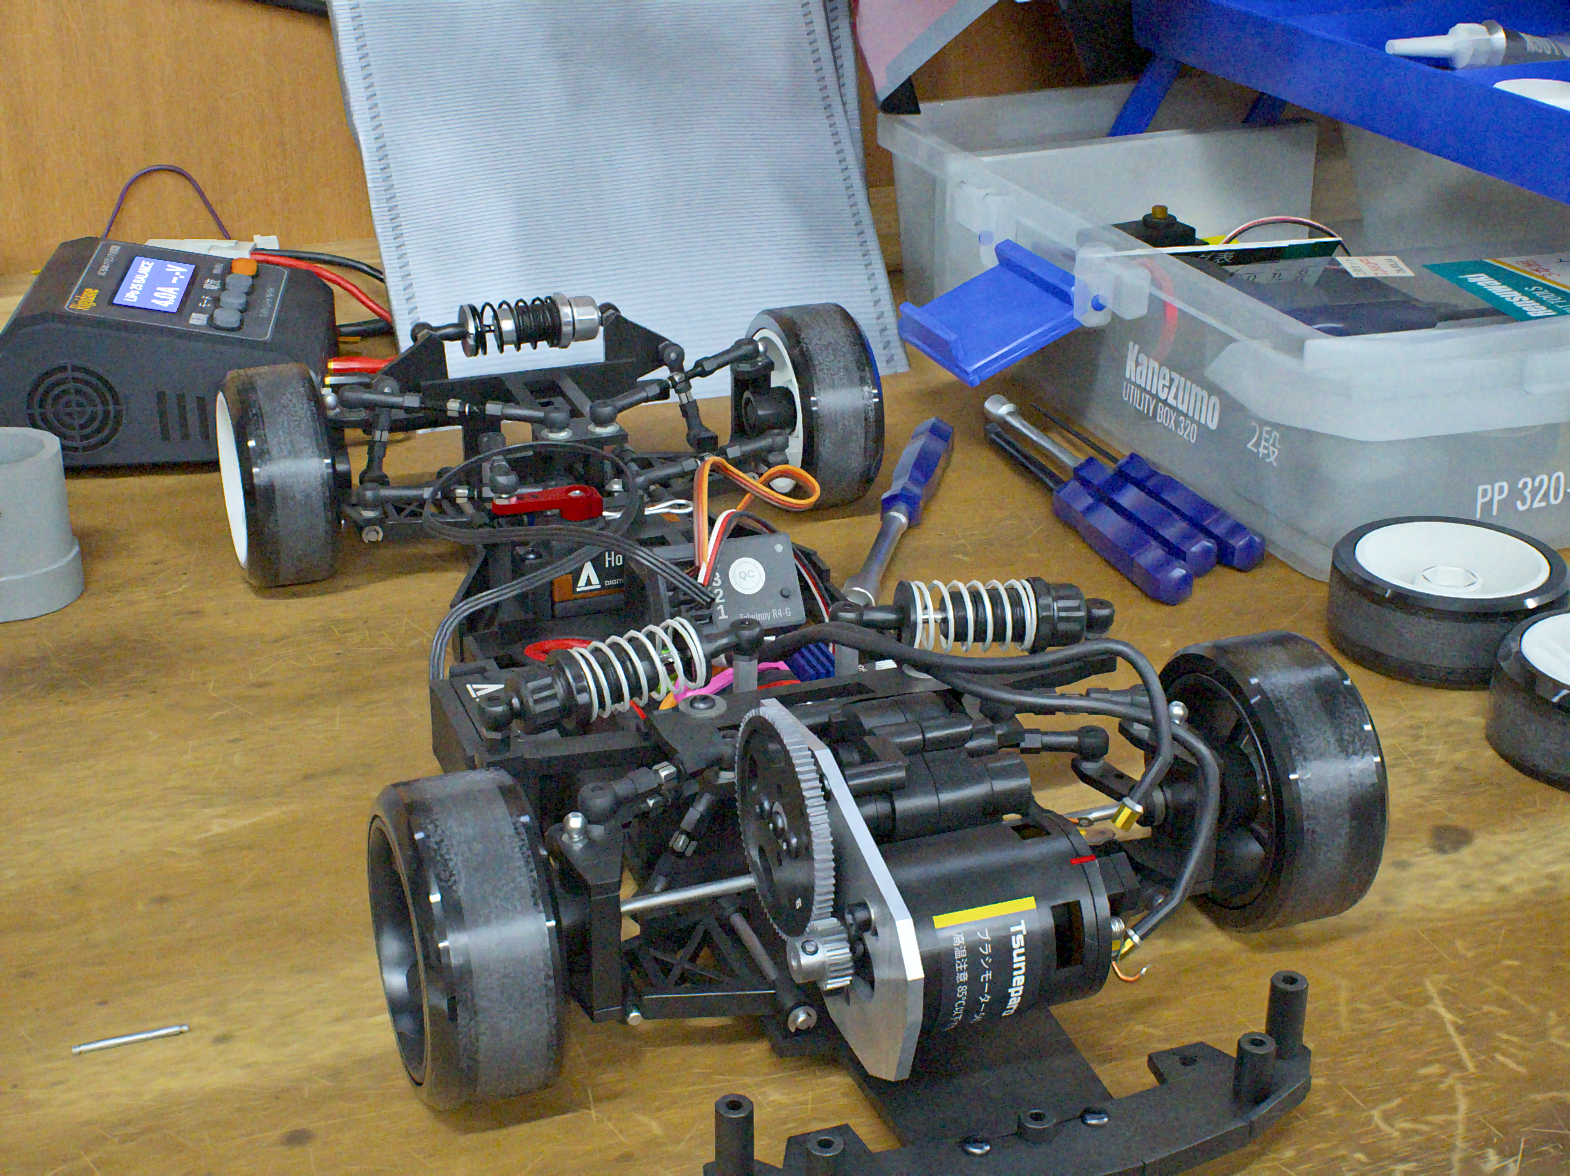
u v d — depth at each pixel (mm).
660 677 490
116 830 548
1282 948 501
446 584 677
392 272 805
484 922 418
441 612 659
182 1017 478
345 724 597
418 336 704
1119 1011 479
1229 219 924
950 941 416
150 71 858
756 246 838
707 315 827
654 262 824
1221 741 525
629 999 455
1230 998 484
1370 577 617
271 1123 446
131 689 615
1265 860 482
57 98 850
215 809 557
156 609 661
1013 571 685
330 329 808
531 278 811
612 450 730
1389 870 530
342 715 601
